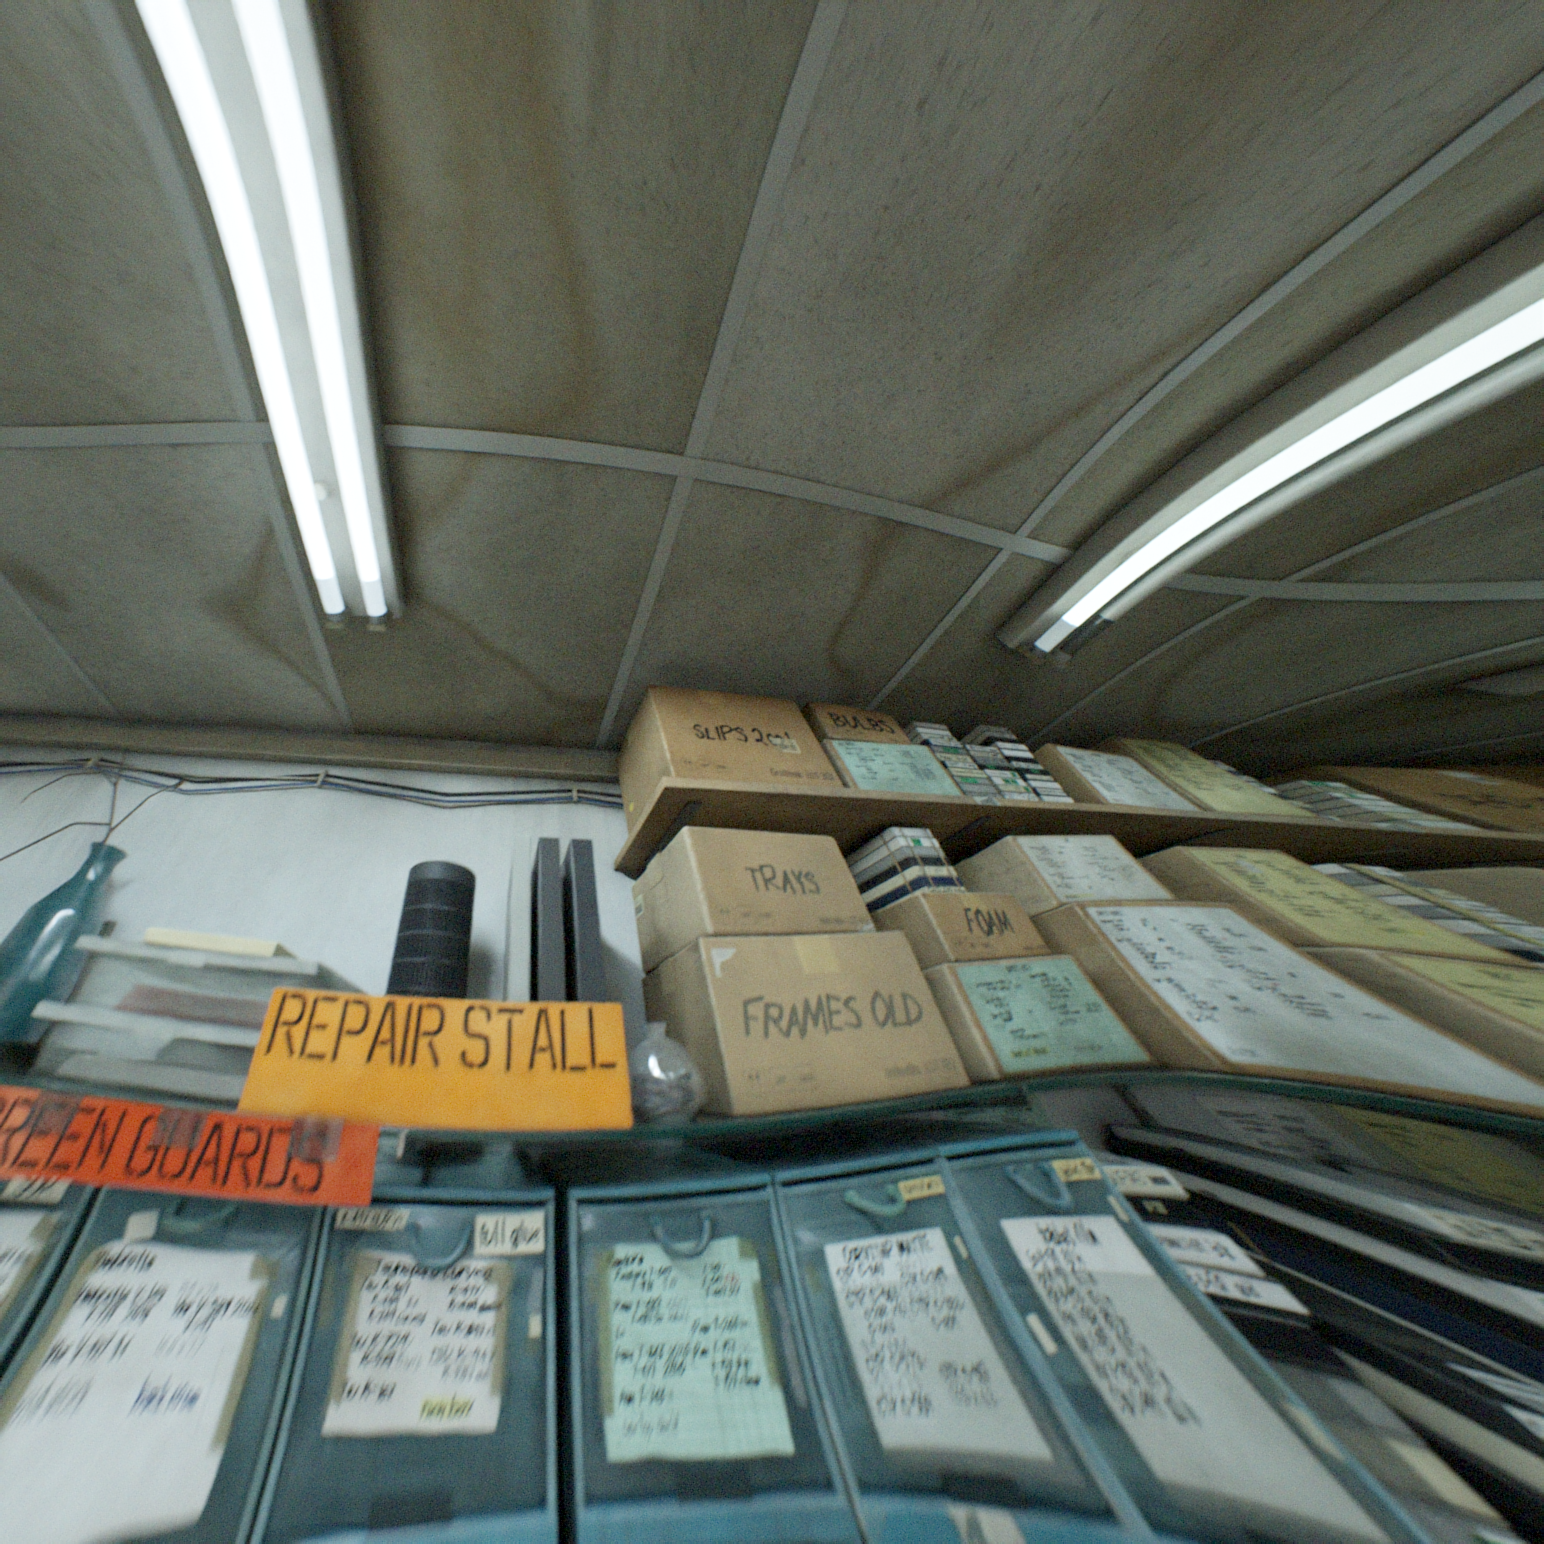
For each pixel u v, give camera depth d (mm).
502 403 466
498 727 922
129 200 319
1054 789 680
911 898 514
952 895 509
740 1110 336
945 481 497
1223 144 306
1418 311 370
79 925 524
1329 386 388
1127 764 737
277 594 667
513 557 621
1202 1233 335
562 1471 238
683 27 260
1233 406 417
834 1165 323
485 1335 245
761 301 376
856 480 511
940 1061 358
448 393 457
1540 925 625
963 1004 408
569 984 461
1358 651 686
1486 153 329
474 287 379
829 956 428
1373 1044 400
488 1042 339
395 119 289
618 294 381
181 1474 201
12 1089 266
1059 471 469
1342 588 587
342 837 770
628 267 363
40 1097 265
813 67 269
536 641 743
